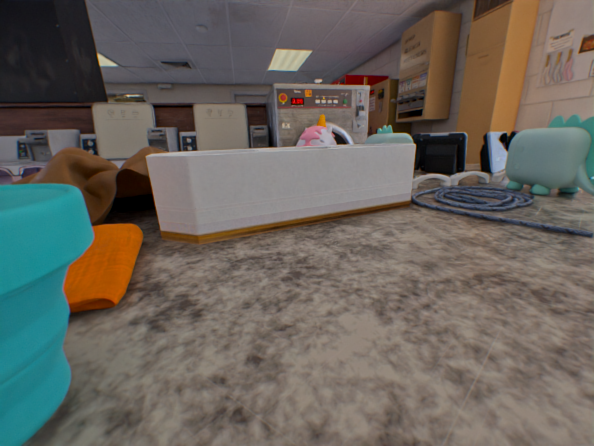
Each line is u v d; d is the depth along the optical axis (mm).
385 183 342
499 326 136
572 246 229
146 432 91
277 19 2746
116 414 97
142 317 152
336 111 1727
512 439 86
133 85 5352
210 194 250
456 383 106
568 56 1667
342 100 1713
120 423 94
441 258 214
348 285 179
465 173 520
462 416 93
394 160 338
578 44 1622
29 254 68
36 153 1606
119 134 1879
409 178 359
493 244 238
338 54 3957
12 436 82
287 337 133
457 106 2589
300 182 288
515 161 444
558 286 170
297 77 5358
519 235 257
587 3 1561
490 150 649
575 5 1616
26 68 1724
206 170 243
